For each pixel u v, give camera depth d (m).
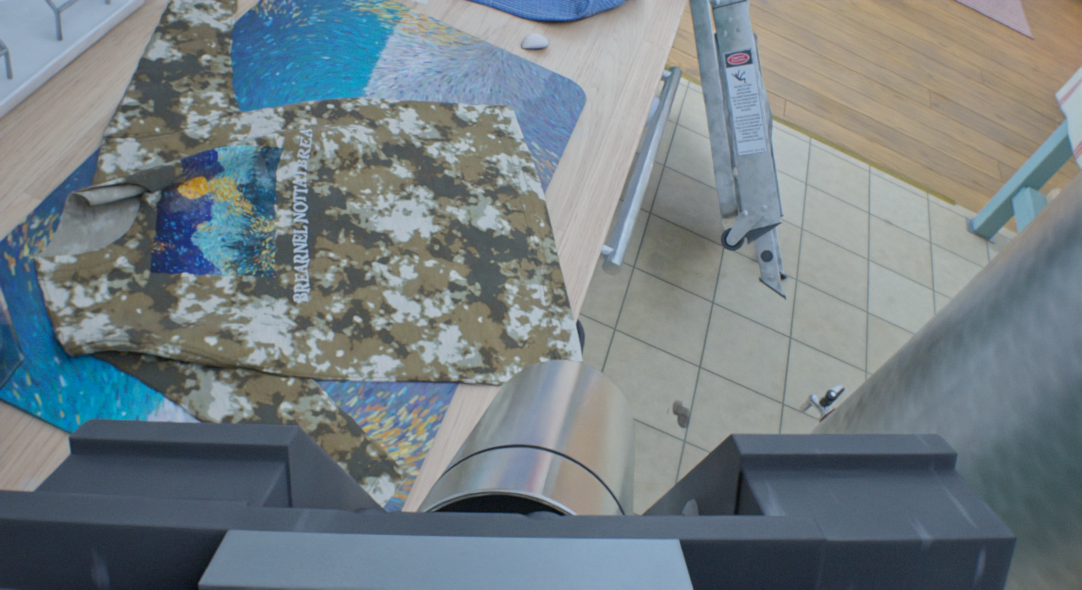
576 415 0.211
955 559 0.084
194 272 0.547
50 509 0.078
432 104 0.721
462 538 0.077
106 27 0.654
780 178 2.408
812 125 2.639
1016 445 0.856
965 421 0.927
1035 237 0.934
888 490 0.092
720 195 1.725
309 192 0.619
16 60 0.615
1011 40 3.599
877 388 1.151
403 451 0.515
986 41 3.500
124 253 0.540
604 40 0.873
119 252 0.539
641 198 1.076
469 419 0.547
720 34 1.688
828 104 2.751
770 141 2.093
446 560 0.073
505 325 0.598
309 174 0.629
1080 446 0.789
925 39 3.312
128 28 0.679
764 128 1.681
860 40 3.120
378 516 0.080
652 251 2.060
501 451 0.177
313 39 0.732
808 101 2.724
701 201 2.236
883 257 2.323
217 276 0.550
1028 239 0.952
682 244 2.108
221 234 0.572
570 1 0.898
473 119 0.724
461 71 0.764
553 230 0.677
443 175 0.671
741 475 0.097
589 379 0.252
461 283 0.607
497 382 0.568
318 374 0.526
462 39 0.795
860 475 0.095
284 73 0.694
